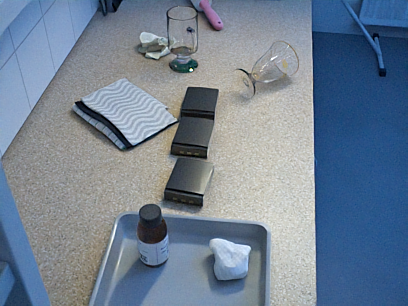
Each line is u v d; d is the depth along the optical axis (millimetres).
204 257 857
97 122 1096
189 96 1148
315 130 2572
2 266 298
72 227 904
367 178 2323
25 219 916
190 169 973
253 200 955
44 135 1087
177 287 814
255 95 1200
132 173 1005
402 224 2126
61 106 1162
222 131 1102
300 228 906
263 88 1221
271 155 1047
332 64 3023
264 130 1105
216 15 1435
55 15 1224
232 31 1421
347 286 1904
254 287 815
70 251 865
